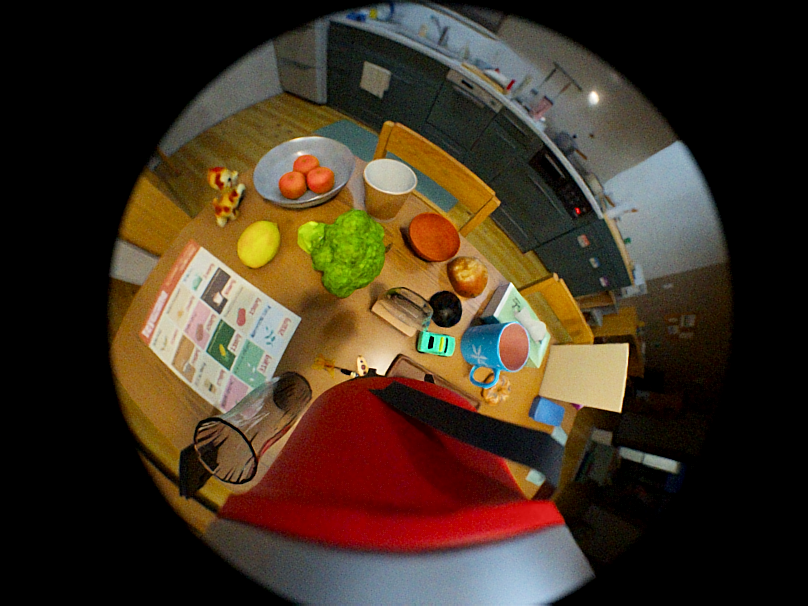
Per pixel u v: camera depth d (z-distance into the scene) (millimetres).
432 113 883
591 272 1362
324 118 1023
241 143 730
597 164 847
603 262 1192
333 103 999
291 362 272
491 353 300
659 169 499
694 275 689
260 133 794
